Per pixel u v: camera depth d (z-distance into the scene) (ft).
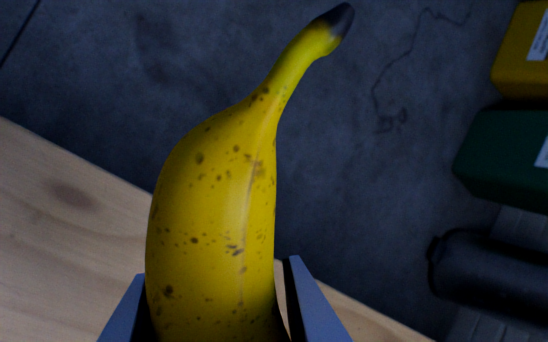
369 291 6.124
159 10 4.100
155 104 4.207
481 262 6.226
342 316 1.580
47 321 1.063
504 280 5.952
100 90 3.934
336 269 5.740
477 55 6.601
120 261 1.134
